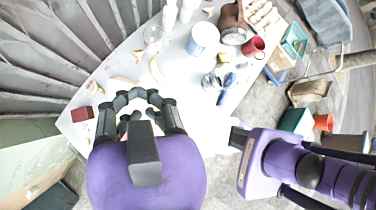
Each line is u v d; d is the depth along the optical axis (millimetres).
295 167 337
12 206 253
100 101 481
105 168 68
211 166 1356
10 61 201
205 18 608
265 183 445
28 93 335
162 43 553
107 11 476
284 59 1174
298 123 1307
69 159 882
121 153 74
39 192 561
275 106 1601
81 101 461
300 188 1696
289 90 1612
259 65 662
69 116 444
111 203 56
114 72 501
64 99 599
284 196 435
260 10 633
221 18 548
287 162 358
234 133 1099
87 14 376
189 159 87
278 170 369
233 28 505
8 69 194
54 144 534
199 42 455
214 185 1350
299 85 1573
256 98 1534
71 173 1009
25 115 351
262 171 441
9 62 194
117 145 80
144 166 52
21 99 314
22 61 249
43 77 367
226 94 569
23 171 325
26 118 378
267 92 1581
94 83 457
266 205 1508
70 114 445
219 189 1362
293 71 1745
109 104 129
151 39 468
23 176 331
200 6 607
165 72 549
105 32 575
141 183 57
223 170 1382
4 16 114
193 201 70
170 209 58
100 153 73
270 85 1598
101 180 64
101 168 67
